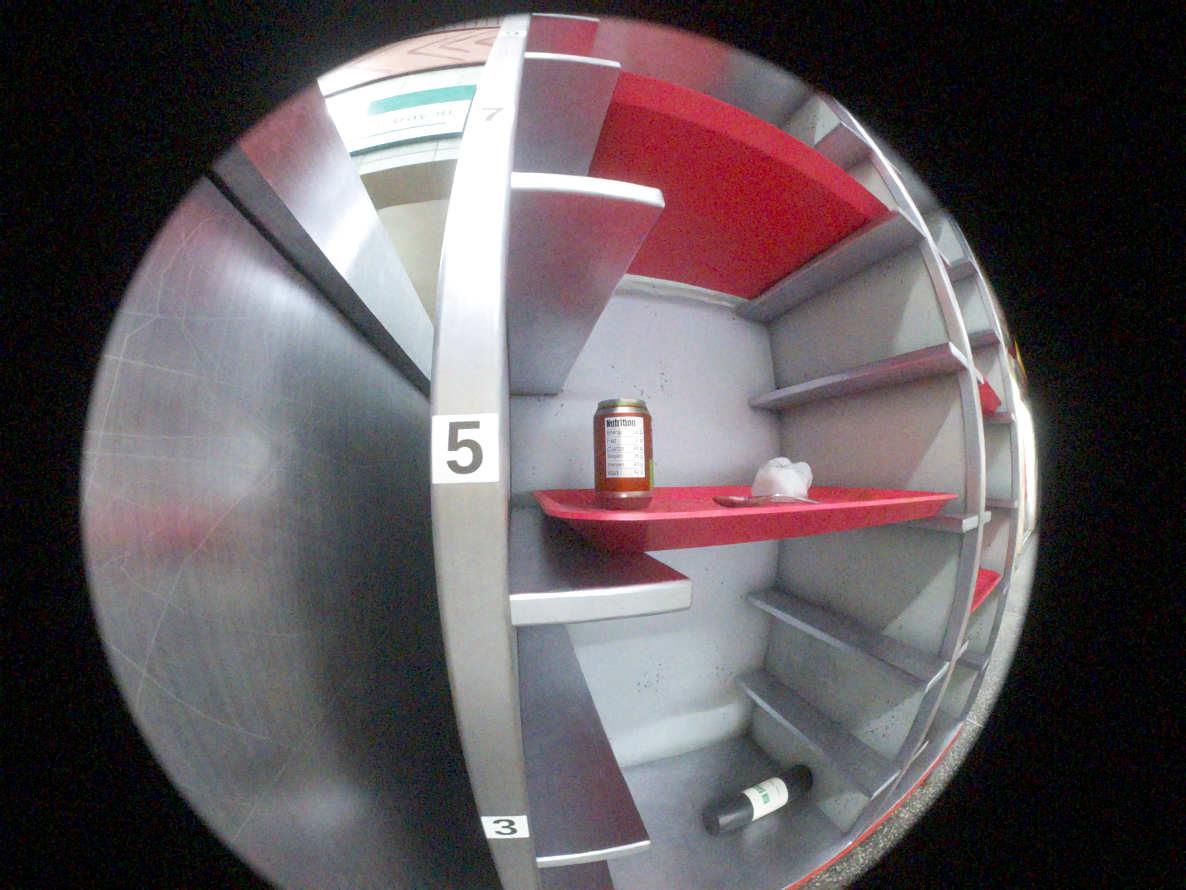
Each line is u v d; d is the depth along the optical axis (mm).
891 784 206
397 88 454
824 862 203
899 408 301
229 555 52
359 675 111
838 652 405
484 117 100
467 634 114
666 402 542
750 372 562
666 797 471
